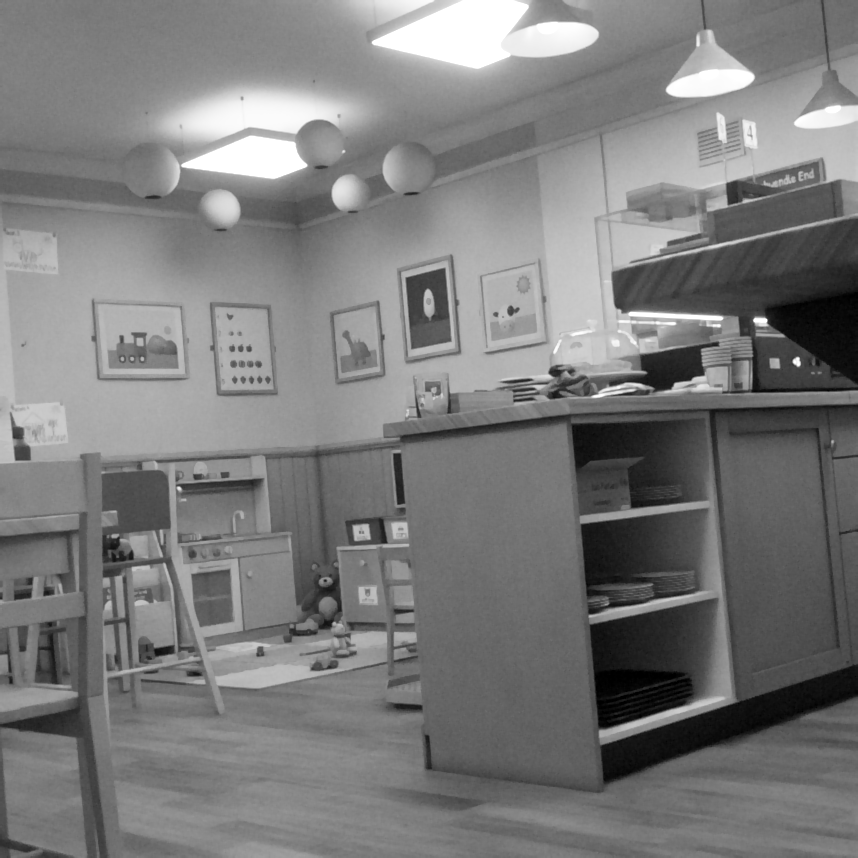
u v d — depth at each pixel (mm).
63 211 6834
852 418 4050
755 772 3130
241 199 7645
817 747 3340
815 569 3834
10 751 4287
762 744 3430
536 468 3167
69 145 6620
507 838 2738
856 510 4017
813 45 5474
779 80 5592
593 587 3435
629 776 3199
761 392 3903
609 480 3276
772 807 2803
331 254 7716
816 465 3891
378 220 7416
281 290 7790
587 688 3076
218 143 6197
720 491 3527
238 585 6997
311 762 3696
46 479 2045
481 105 6536
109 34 5136
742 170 5734
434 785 3281
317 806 3164
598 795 3037
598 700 3217
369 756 3711
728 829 2664
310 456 7830
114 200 7053
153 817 3194
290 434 7740
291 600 7232
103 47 5273
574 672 3102
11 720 2057
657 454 3646
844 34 5374
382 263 7404
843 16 5375
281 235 7827
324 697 4869
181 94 5958
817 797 2853
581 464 3839
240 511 7273
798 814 2731
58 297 6770
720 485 3527
